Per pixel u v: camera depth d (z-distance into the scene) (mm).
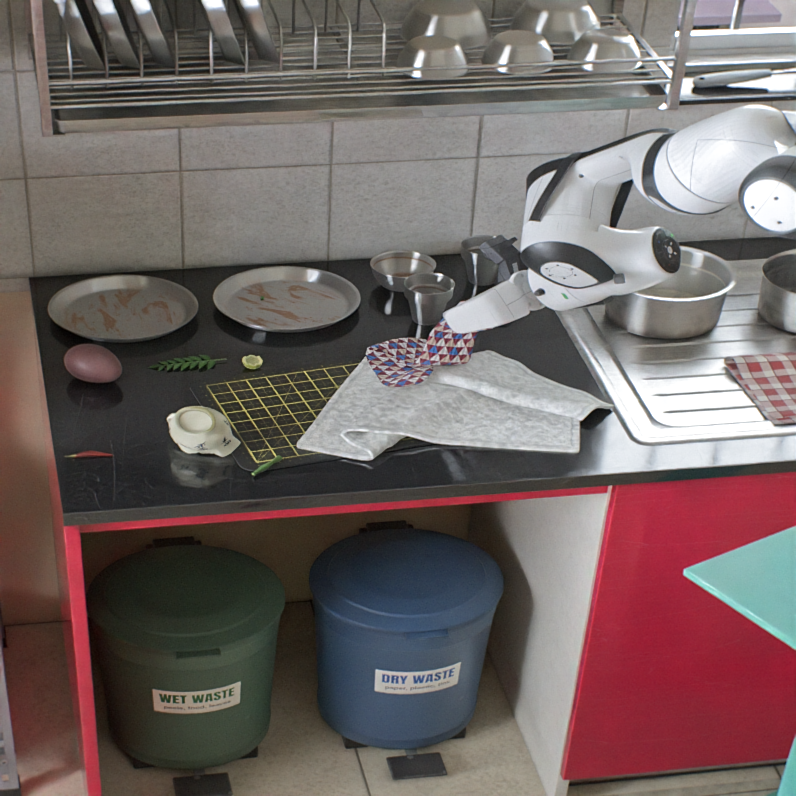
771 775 3166
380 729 3118
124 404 2634
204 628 2898
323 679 3131
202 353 2749
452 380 2660
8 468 3176
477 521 3368
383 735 3128
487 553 3094
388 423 2579
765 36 3009
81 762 3053
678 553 2689
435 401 2627
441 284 2834
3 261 2888
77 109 2516
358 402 2644
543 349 2787
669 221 3042
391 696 3053
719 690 2915
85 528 2498
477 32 2617
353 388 2673
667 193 2181
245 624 2919
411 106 2506
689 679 2885
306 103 2553
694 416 2659
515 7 2734
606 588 2715
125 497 2456
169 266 2944
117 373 2649
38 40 2358
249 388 2672
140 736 3062
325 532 3398
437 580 3002
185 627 2897
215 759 3090
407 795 3102
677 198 2180
